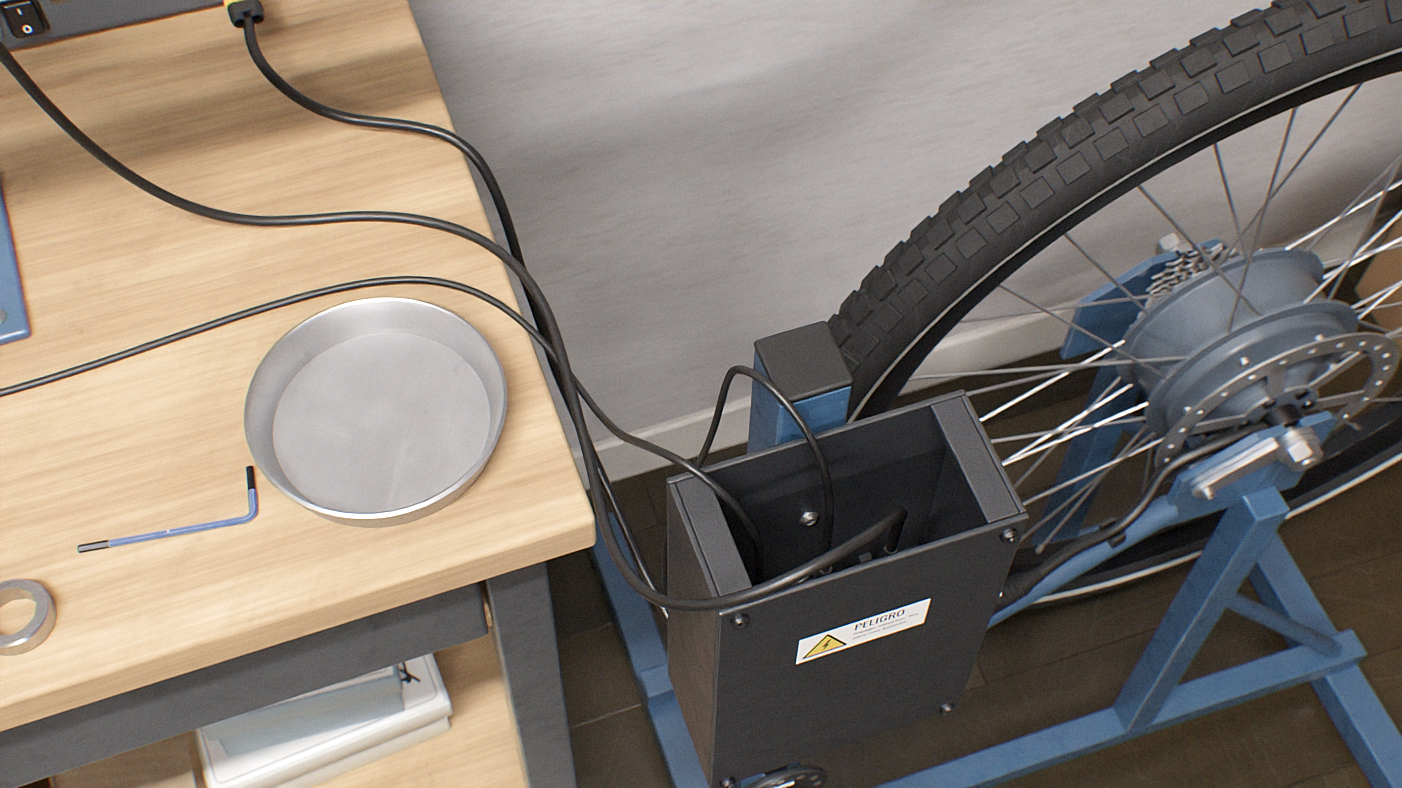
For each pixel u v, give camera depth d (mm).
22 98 855
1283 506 1139
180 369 775
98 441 756
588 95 1200
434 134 835
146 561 726
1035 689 1552
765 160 1330
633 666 1516
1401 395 1307
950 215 890
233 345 782
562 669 1558
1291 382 1077
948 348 1667
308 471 744
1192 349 1073
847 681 785
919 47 1281
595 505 738
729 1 1170
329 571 724
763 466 720
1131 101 849
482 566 737
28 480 746
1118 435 1352
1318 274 1123
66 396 767
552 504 741
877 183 1408
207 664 725
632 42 1171
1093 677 1559
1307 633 1422
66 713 770
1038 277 1627
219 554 728
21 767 797
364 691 1163
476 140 1199
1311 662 1497
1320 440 1105
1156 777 1512
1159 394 1092
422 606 802
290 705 1149
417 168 836
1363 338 1044
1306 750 1527
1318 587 1608
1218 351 1063
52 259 806
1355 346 1050
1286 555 1578
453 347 776
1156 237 1640
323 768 1235
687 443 1647
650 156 1278
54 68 866
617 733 1527
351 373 770
